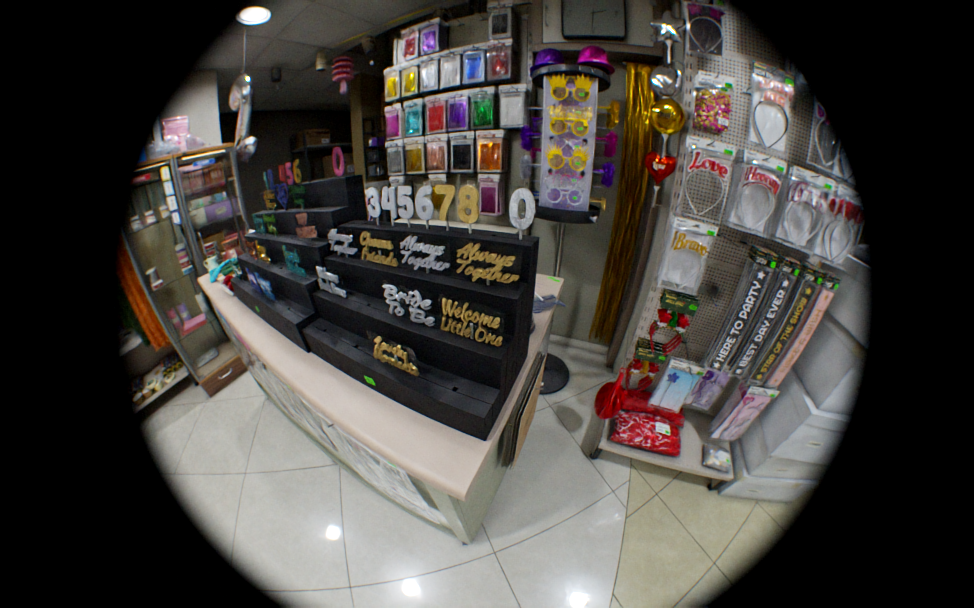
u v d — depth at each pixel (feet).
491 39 3.142
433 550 2.280
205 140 3.742
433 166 4.697
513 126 3.828
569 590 1.783
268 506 2.246
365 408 1.192
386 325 1.243
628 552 2.099
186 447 2.438
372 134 8.350
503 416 1.205
